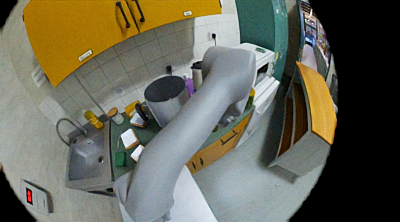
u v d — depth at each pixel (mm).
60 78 352
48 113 630
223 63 108
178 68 880
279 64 763
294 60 1011
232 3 642
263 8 402
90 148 876
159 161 75
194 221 237
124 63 712
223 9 673
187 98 464
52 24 207
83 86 687
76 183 465
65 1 177
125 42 634
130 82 807
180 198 351
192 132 83
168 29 674
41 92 526
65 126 773
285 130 697
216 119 92
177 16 395
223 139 631
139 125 707
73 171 612
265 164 747
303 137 255
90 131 873
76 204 393
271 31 483
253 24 630
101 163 805
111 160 609
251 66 88
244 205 516
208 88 102
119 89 794
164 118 473
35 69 414
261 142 978
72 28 270
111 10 297
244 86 95
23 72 340
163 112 444
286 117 785
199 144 85
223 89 98
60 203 256
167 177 72
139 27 379
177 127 87
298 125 429
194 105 95
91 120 752
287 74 1375
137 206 65
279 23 410
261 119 907
